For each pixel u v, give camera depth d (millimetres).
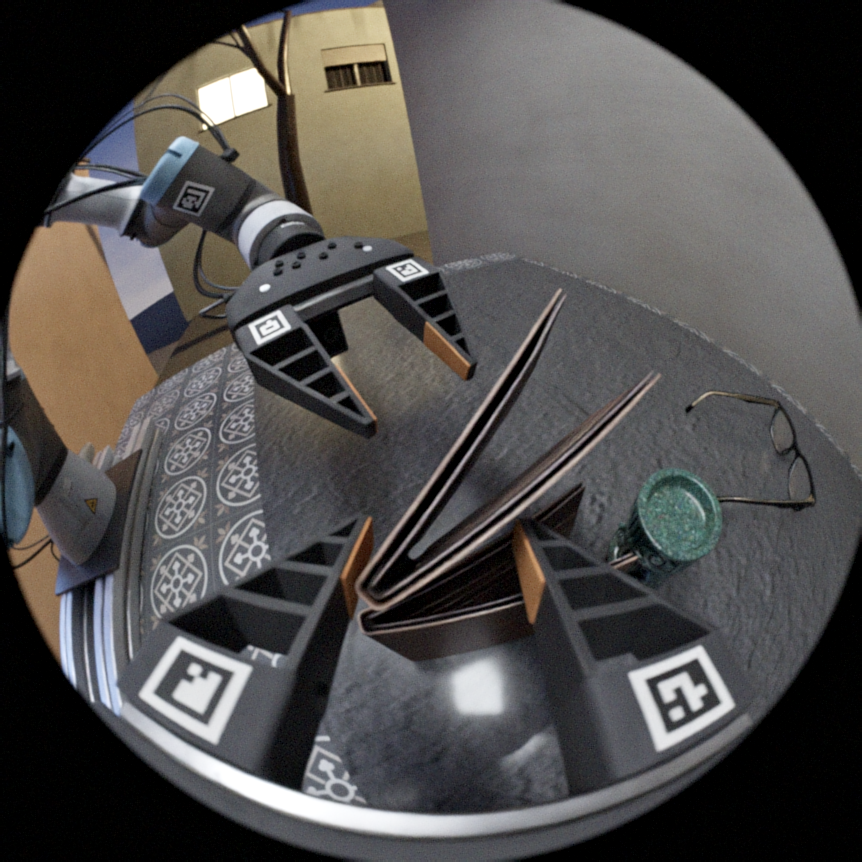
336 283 173
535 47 313
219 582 213
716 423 252
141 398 524
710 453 229
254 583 64
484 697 140
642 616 53
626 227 501
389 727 130
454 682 150
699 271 400
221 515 266
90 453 242
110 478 264
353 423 131
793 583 110
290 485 284
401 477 274
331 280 169
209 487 296
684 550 122
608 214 522
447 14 340
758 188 187
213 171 155
